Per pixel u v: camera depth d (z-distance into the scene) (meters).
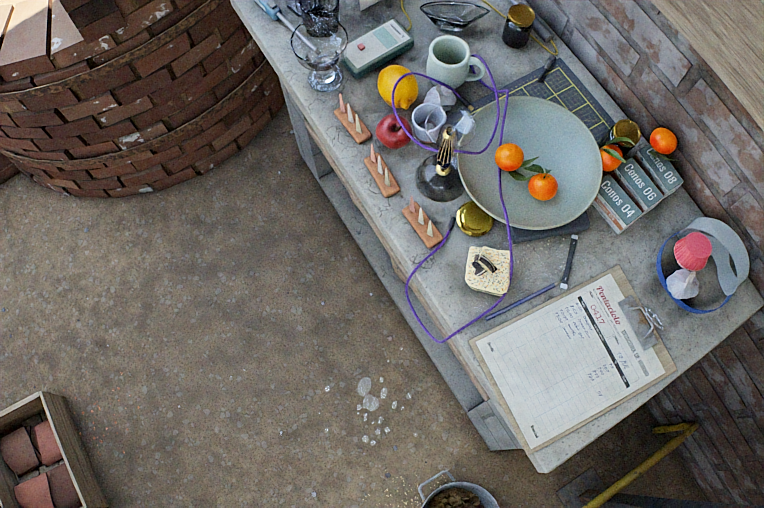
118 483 1.790
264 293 1.988
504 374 1.045
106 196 2.087
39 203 2.099
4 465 1.742
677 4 0.891
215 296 1.986
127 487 1.787
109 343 1.935
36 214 2.085
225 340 1.939
